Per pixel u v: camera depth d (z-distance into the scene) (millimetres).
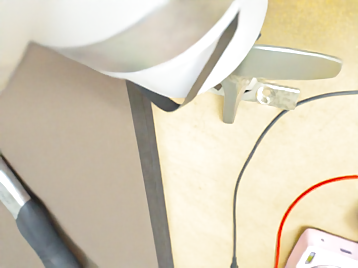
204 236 302
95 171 285
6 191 304
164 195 291
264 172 245
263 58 173
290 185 244
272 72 176
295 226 262
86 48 74
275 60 172
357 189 228
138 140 251
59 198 320
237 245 294
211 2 75
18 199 307
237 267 304
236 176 255
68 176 299
